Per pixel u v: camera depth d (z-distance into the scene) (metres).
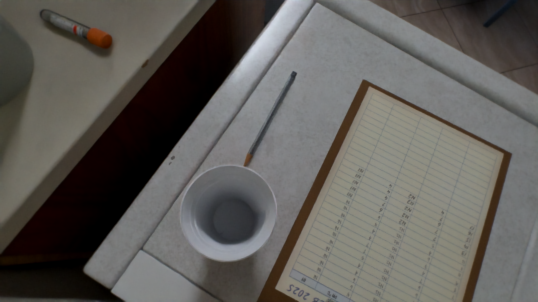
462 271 0.367
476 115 0.433
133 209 0.353
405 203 0.383
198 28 0.423
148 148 0.486
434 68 0.458
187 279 0.341
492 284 0.370
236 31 0.546
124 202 0.516
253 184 0.286
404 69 0.442
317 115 0.408
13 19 0.337
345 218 0.370
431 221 0.380
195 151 0.378
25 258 0.356
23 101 0.313
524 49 1.543
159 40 0.347
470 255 0.373
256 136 0.392
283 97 0.411
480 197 0.395
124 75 0.332
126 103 0.350
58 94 0.319
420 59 0.458
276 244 0.358
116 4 0.355
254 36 0.646
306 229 0.362
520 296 0.369
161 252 0.344
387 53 0.446
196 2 0.367
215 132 0.387
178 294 0.333
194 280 0.340
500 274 0.375
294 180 0.381
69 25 0.327
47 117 0.311
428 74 0.443
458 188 0.395
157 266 0.339
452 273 0.365
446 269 0.366
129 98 0.350
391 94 0.425
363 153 0.396
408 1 1.553
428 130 0.414
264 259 0.353
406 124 0.413
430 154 0.404
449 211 0.386
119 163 0.430
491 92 0.446
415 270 0.362
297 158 0.389
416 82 0.438
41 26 0.338
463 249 0.374
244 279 0.345
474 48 1.514
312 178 0.384
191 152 0.377
